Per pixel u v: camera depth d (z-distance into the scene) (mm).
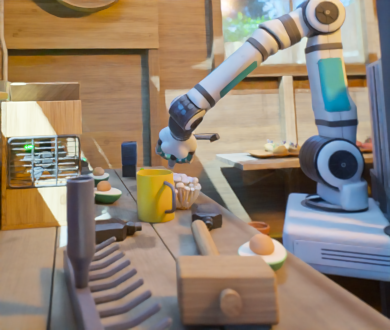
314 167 925
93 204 516
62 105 891
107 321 489
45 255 704
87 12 1636
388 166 851
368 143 1610
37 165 871
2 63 1476
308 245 781
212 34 1741
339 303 518
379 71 879
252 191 1739
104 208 1001
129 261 559
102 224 768
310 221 842
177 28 1754
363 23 1882
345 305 513
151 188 878
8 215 850
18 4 1593
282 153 1526
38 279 610
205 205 890
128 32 1657
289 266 634
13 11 1587
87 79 1667
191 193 961
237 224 849
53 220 864
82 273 503
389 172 841
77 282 503
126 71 1697
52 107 887
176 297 544
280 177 1767
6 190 855
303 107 1818
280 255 602
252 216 1728
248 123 1766
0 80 1407
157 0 1751
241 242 744
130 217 919
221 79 957
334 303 518
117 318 495
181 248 722
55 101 890
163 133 1084
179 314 477
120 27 1653
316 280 584
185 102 958
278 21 977
